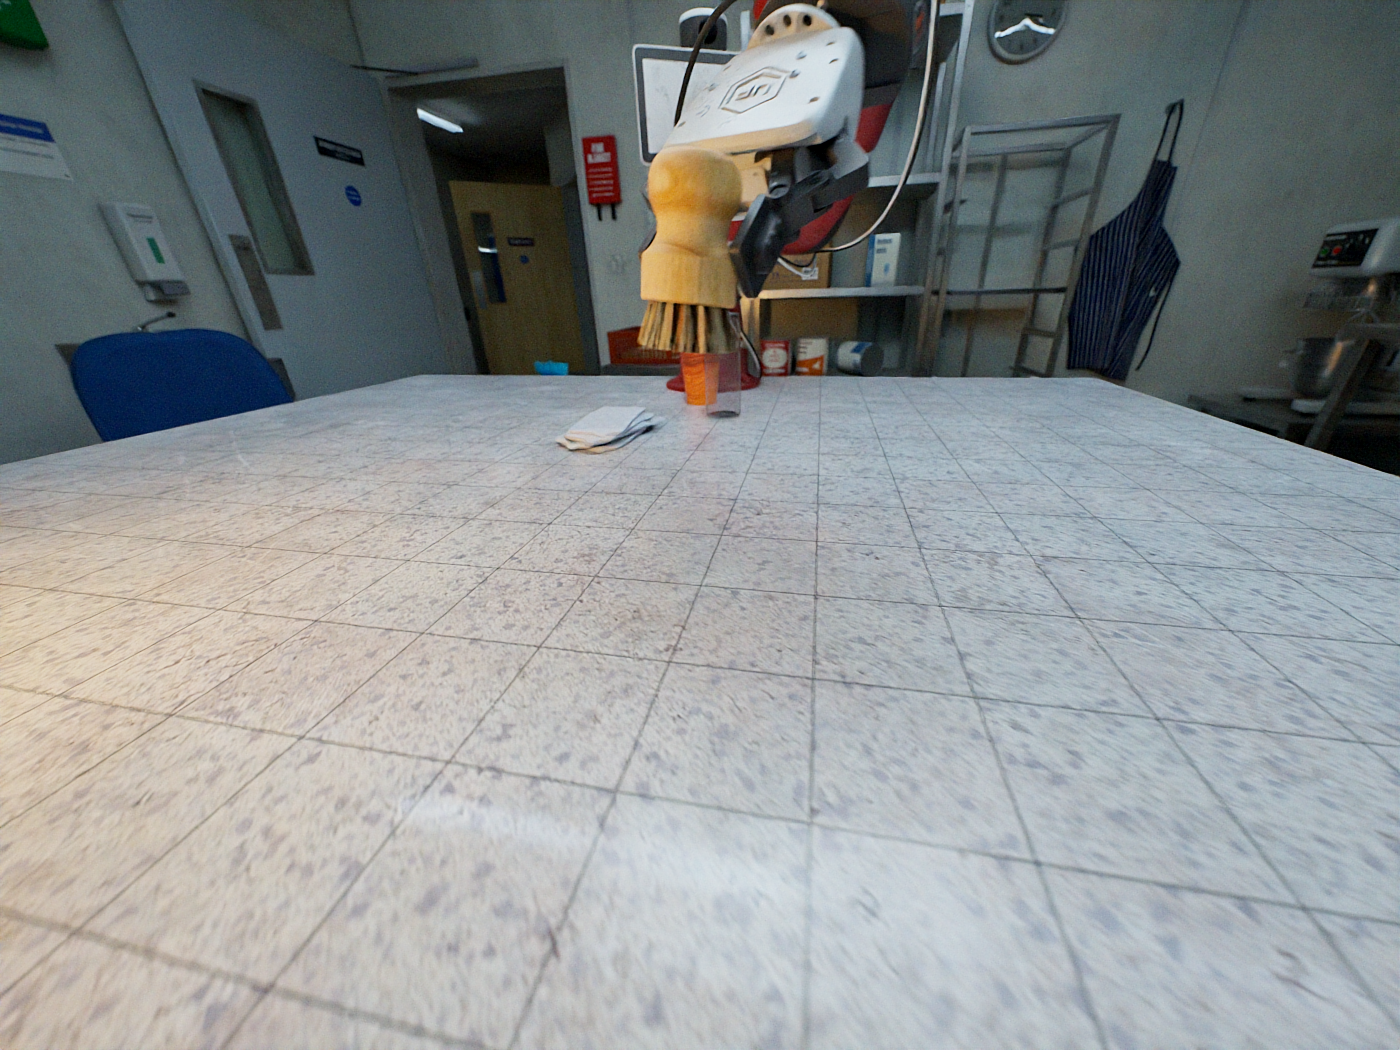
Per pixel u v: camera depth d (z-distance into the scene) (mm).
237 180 2009
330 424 832
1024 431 684
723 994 144
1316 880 167
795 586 342
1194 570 347
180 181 1834
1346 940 152
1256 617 298
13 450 1492
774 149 269
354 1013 142
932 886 169
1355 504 440
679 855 180
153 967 154
